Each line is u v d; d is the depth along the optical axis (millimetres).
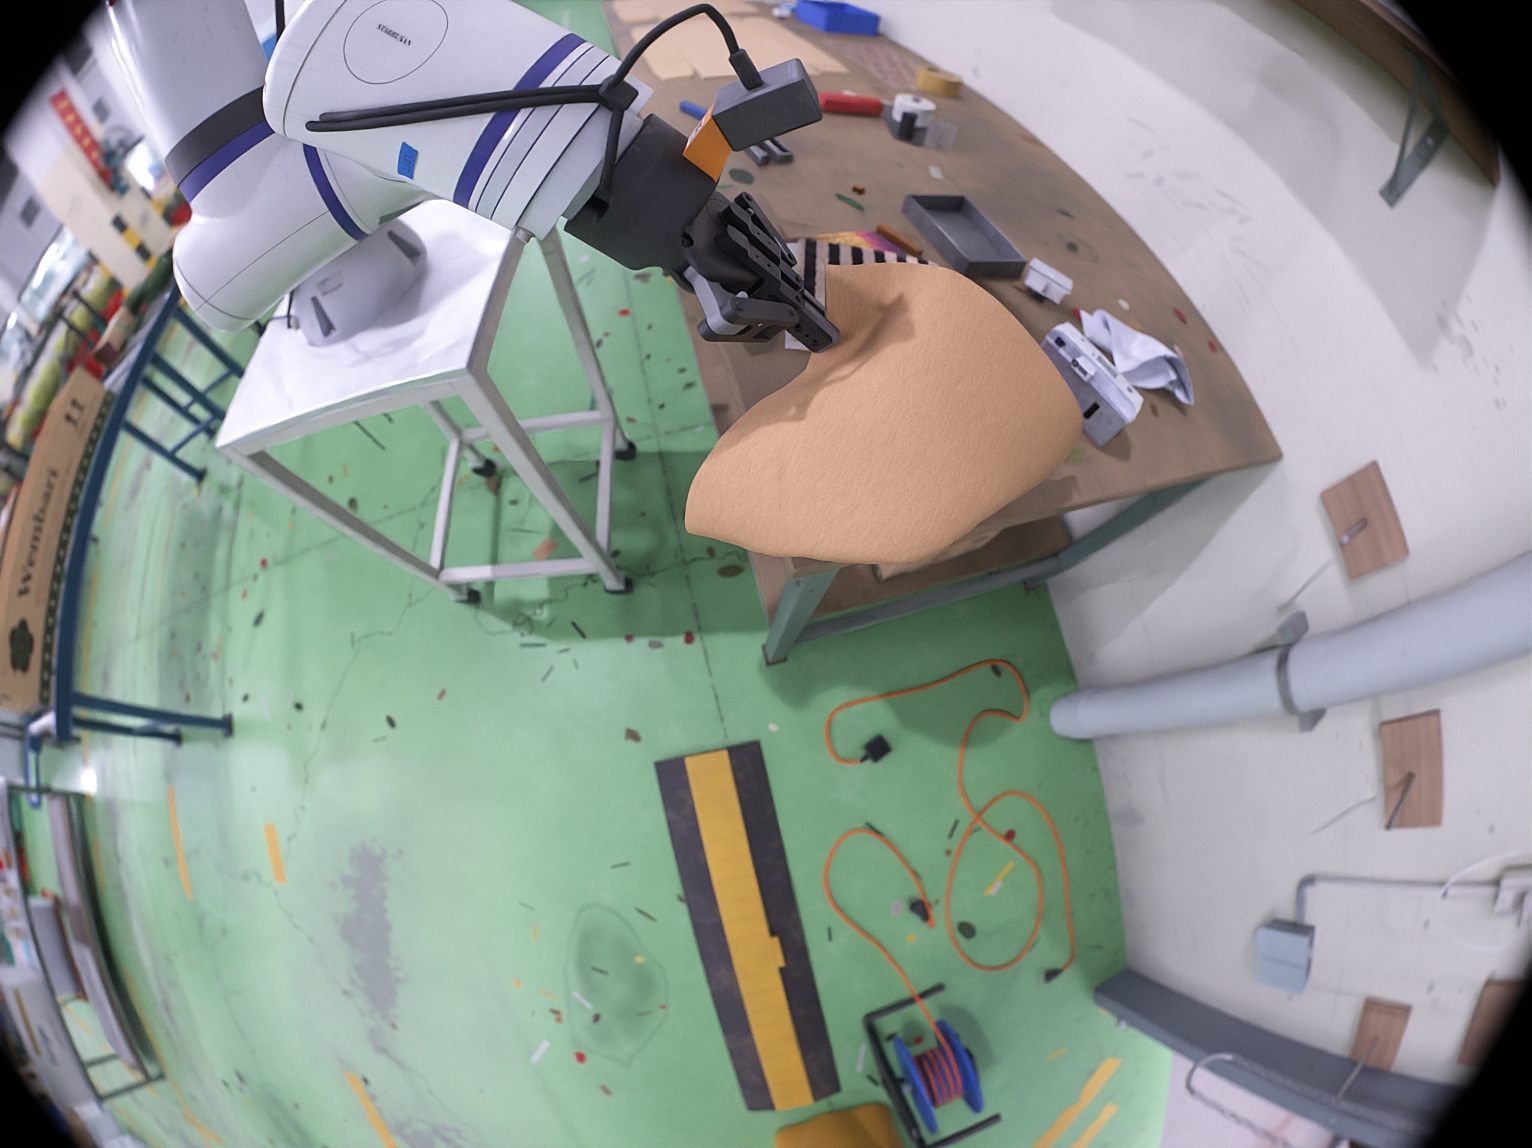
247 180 116
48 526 367
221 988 729
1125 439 433
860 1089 852
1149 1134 665
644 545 1234
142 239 1062
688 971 954
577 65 117
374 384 399
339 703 1090
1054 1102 790
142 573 1163
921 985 944
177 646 1091
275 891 905
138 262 1147
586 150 143
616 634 1171
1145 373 452
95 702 486
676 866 1028
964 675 1162
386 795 1032
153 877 801
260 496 1265
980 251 501
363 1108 694
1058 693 1151
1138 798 937
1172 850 805
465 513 1250
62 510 421
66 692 385
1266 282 376
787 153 534
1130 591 913
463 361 404
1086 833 1046
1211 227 426
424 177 134
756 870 1009
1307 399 383
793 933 979
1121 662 976
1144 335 460
